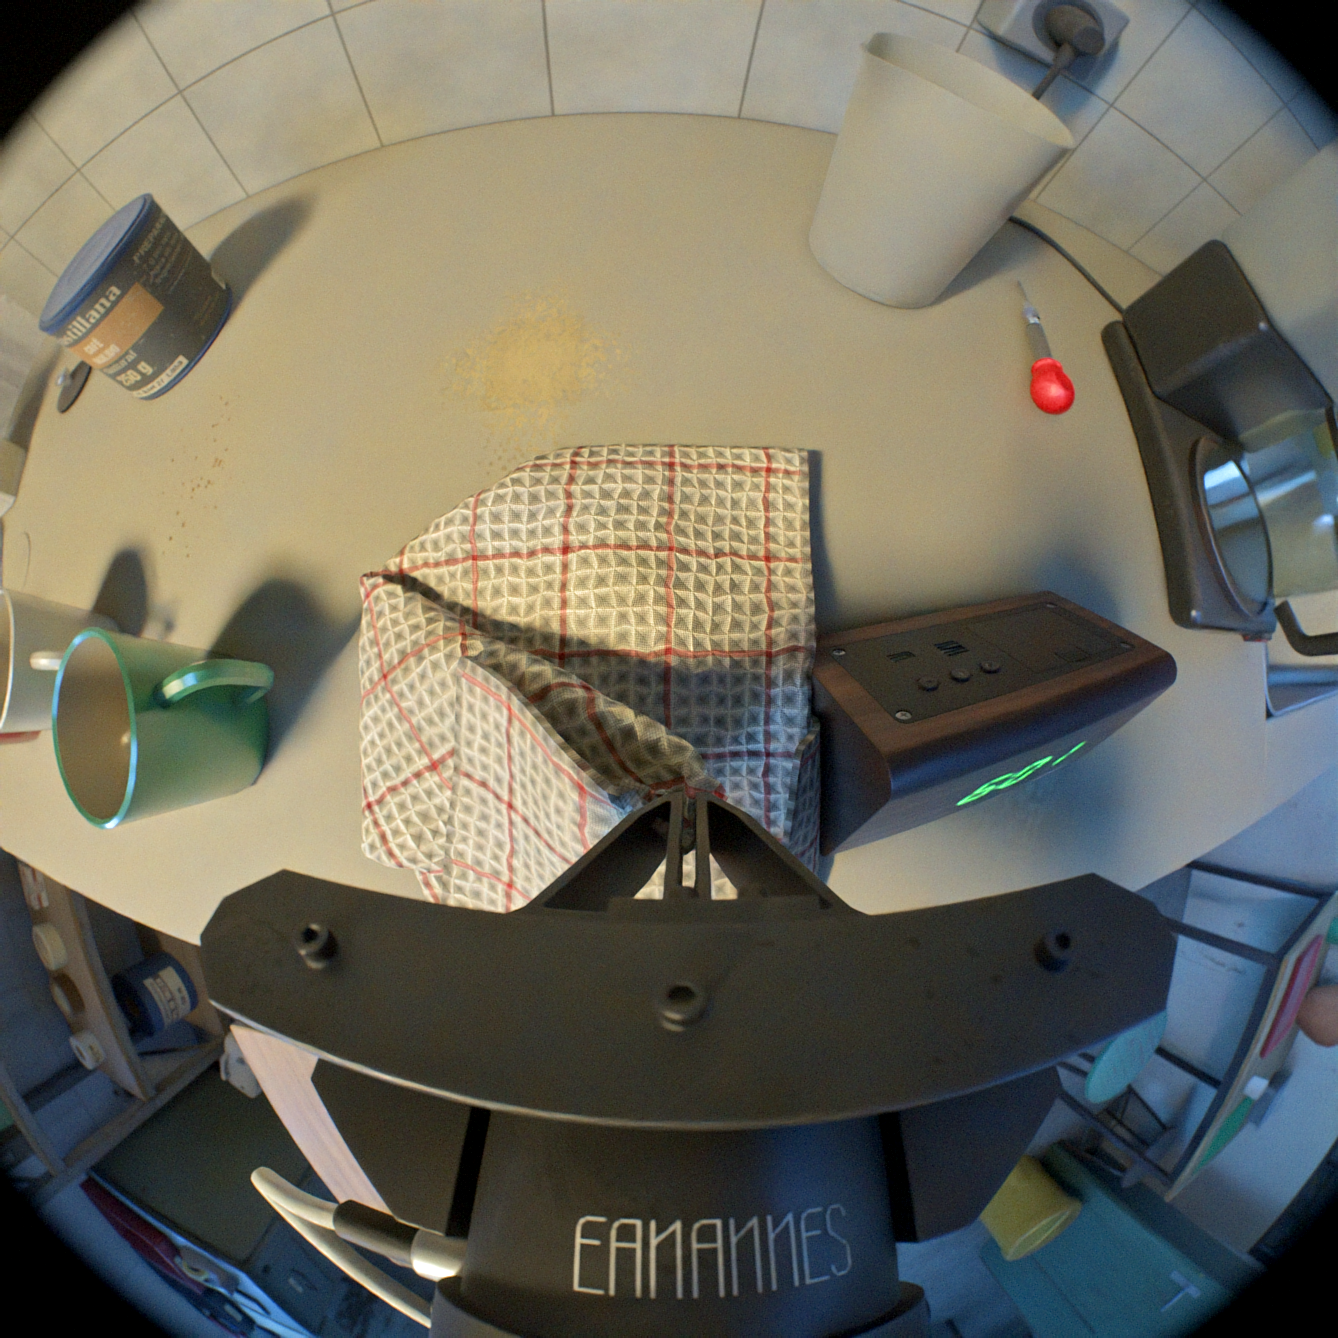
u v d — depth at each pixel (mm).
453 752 175
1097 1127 826
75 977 423
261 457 207
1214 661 250
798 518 204
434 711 172
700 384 228
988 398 244
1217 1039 796
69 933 439
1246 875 907
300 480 209
